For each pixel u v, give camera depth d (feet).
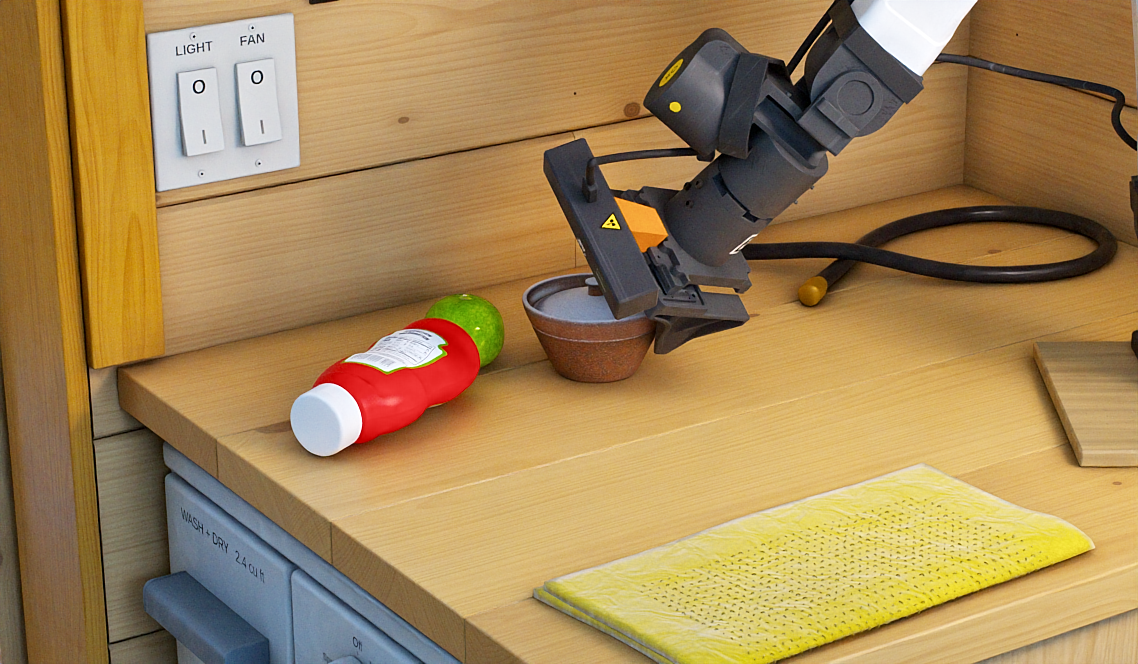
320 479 5.705
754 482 5.671
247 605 6.138
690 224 5.893
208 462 5.989
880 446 5.850
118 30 6.062
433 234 6.747
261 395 6.168
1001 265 6.995
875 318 6.621
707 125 5.735
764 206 5.822
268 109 6.335
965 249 7.121
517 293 6.819
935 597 5.094
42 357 6.386
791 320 6.613
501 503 5.578
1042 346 6.314
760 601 5.061
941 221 7.287
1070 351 6.281
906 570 5.177
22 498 6.712
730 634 4.919
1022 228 7.287
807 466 5.749
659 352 6.228
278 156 6.412
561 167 5.802
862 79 5.652
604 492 5.628
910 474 5.607
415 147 6.644
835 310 6.679
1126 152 7.107
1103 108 7.148
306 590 5.842
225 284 6.459
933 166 7.616
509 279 6.917
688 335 6.194
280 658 6.036
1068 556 5.274
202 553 6.306
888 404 6.082
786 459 5.786
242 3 6.266
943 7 5.646
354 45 6.464
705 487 5.648
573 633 5.011
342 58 6.456
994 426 5.953
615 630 4.985
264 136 6.337
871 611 5.030
